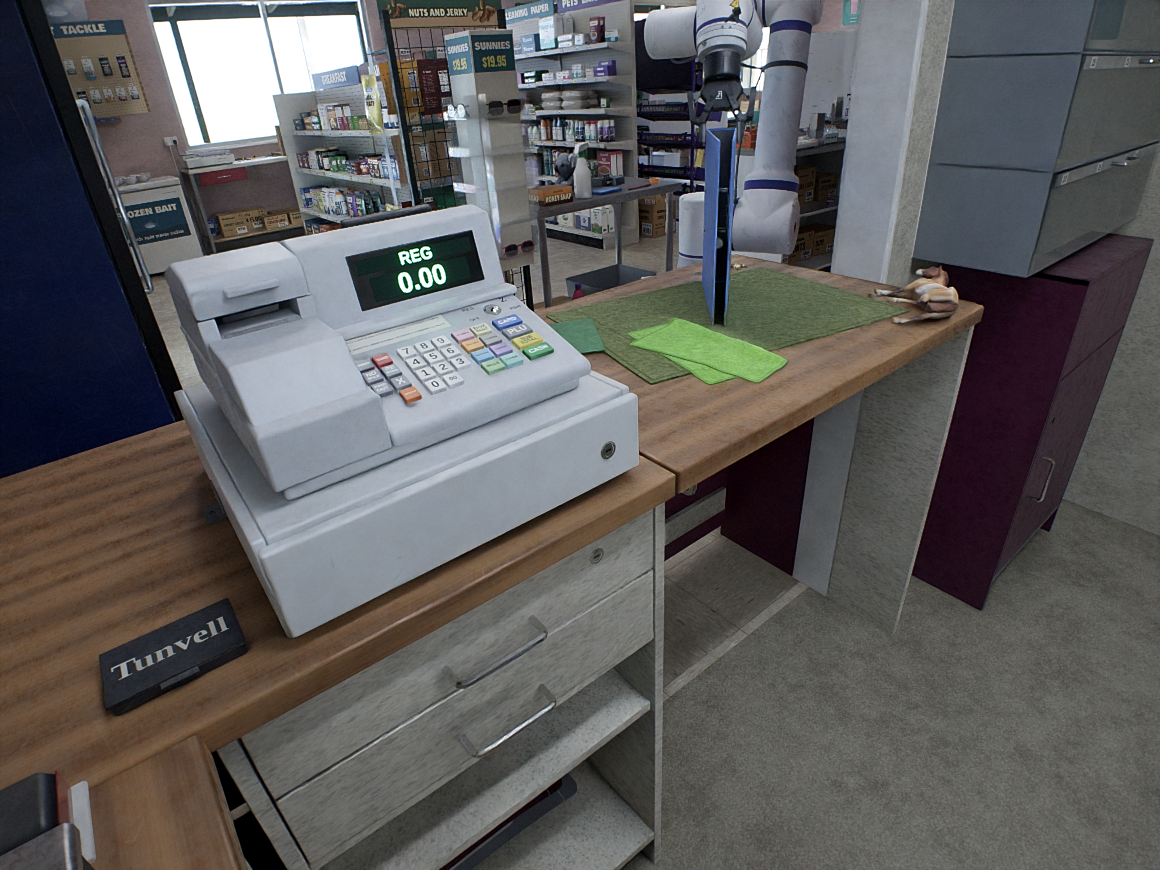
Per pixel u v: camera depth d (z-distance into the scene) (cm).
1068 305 130.6
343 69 476.6
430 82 246.4
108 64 557.1
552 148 578.8
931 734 140.6
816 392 91.9
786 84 172.6
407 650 61.7
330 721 58.8
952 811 125.2
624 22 498.8
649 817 114.7
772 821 126.8
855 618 172.7
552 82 549.0
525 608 70.4
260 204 686.9
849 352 103.8
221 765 119.8
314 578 52.8
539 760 90.5
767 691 154.3
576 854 113.0
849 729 143.5
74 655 55.6
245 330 59.3
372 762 64.1
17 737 48.1
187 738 47.6
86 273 151.4
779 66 172.1
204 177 596.6
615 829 116.5
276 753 56.2
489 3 236.3
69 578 65.3
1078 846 116.7
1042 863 114.8
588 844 114.4
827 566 176.2
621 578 79.7
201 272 57.4
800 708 149.4
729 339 108.4
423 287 71.7
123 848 40.2
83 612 60.6
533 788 86.9
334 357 56.2
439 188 408.7
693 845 123.8
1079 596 172.8
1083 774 129.0
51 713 50.1
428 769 69.9
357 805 65.0
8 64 129.1
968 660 157.4
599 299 136.9
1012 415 147.6
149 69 584.0
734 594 184.1
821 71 522.5
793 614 175.7
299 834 61.4
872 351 103.6
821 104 533.2
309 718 57.2
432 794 86.9
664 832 126.5
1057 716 141.4
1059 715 141.6
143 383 167.8
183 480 81.7
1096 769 129.6
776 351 106.0
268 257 60.7
